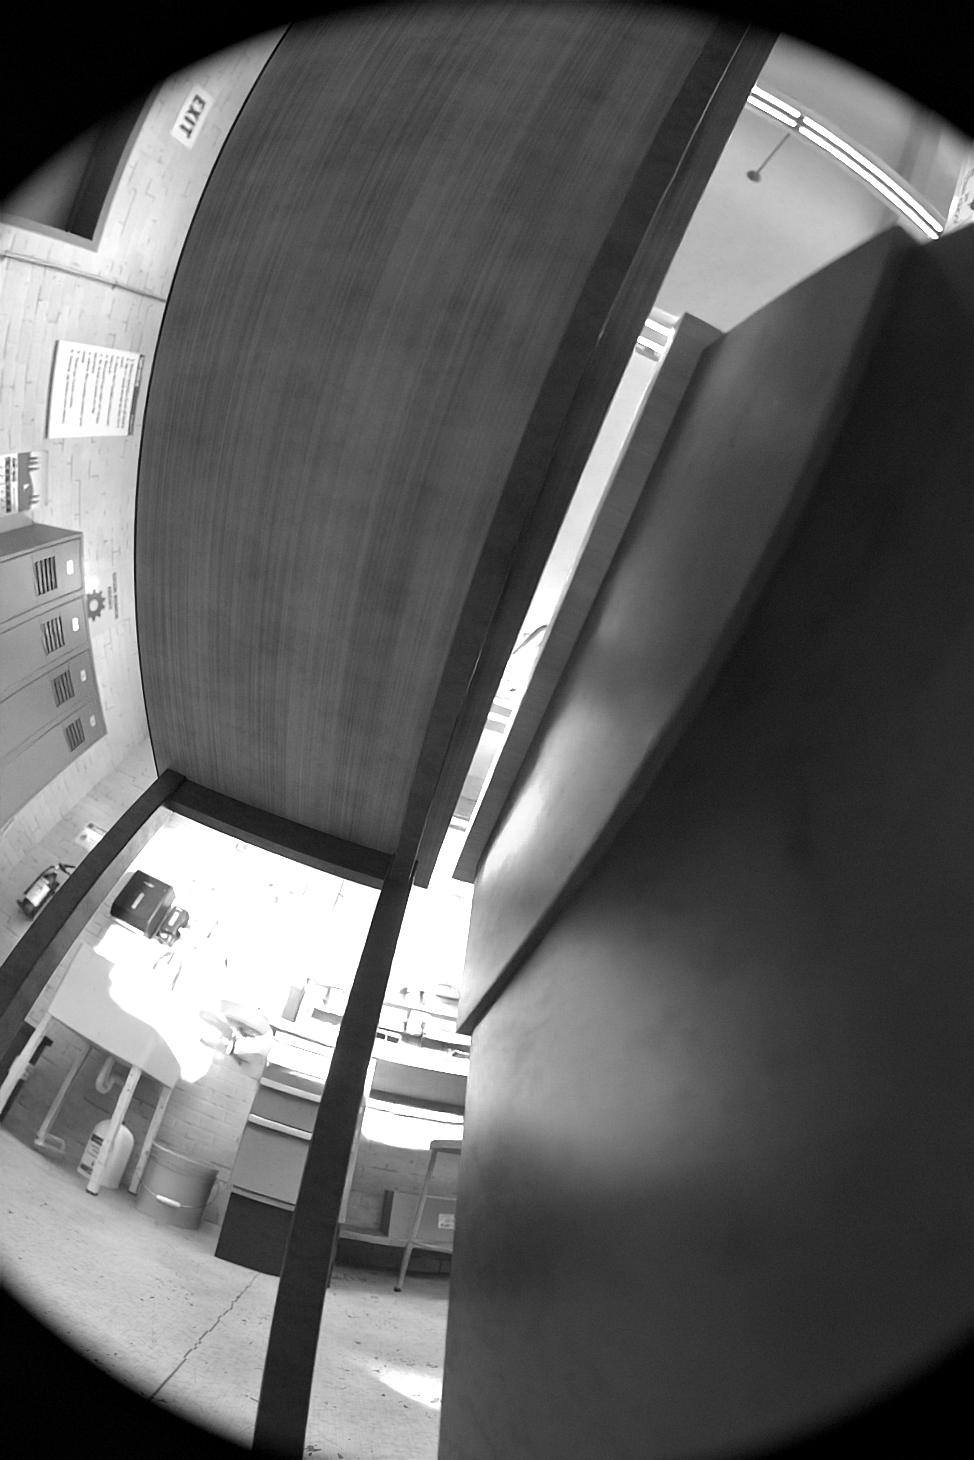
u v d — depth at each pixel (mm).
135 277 899
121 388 1286
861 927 81
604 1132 138
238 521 382
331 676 488
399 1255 1046
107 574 1851
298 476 362
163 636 453
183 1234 600
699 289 1843
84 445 1260
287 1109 1021
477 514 390
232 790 594
